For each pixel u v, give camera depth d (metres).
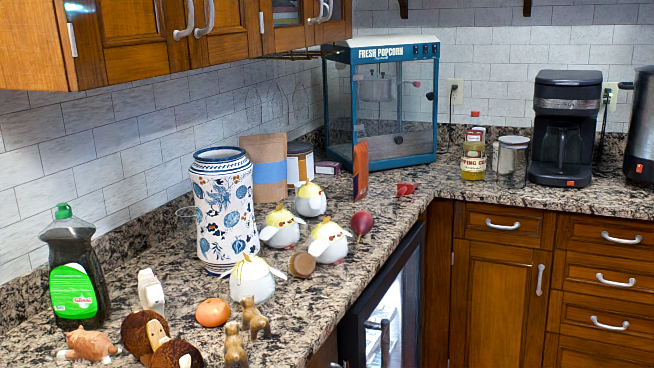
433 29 2.383
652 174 1.790
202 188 1.282
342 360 1.333
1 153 1.117
